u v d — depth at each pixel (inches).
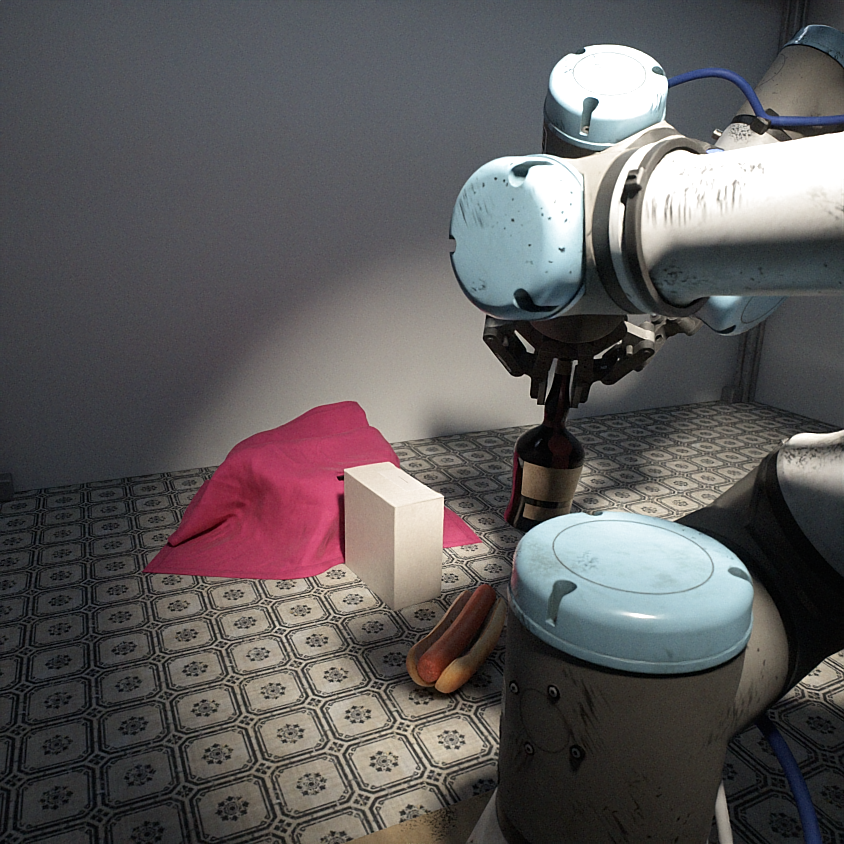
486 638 21.62
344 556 28.67
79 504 33.06
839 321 46.08
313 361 38.86
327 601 25.51
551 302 10.52
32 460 34.17
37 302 32.42
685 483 36.93
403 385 41.57
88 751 18.21
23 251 31.62
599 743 9.64
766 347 51.50
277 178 35.44
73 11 29.90
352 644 23.05
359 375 40.23
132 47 31.22
